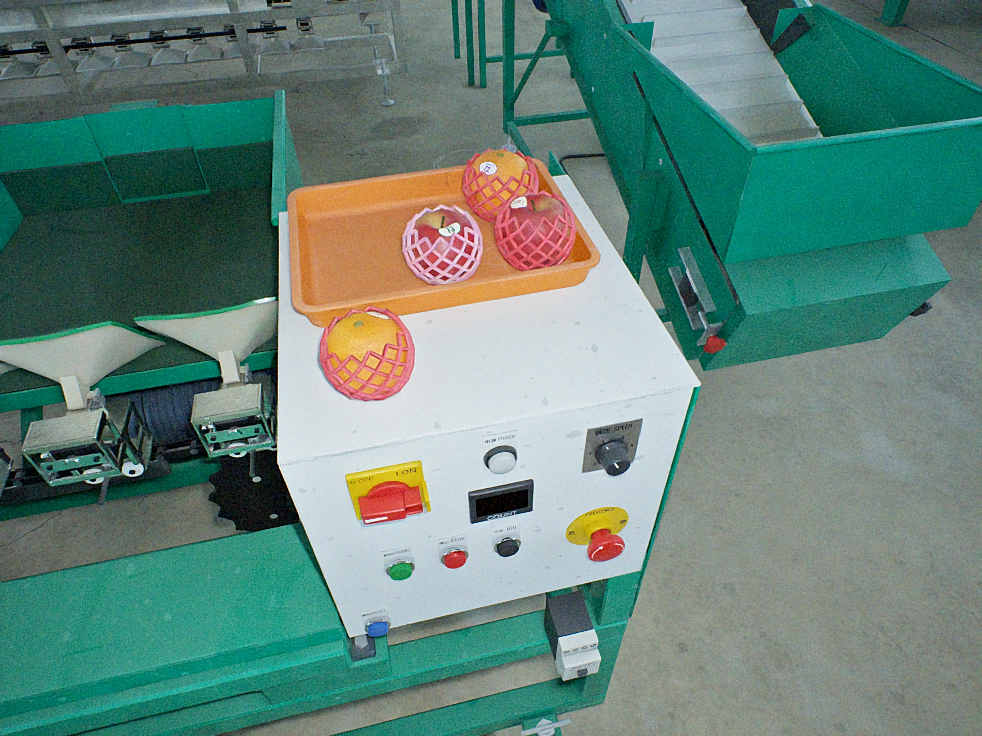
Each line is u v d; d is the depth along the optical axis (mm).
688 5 1782
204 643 702
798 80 1641
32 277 1041
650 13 1757
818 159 1148
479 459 566
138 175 1208
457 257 619
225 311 683
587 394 556
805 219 1239
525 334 612
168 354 877
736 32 1711
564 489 629
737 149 1157
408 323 626
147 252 1089
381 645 814
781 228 1241
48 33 2743
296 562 768
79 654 695
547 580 754
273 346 877
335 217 760
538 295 653
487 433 544
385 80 3145
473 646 873
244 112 1179
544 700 1085
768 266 1350
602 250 707
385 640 819
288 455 514
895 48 1442
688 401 577
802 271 1349
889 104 1490
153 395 1057
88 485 829
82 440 669
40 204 1198
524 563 713
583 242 661
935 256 1389
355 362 504
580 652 767
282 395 561
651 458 627
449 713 1073
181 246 1101
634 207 1565
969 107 1299
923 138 1170
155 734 803
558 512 656
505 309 639
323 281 672
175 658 691
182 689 712
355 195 757
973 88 1279
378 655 806
